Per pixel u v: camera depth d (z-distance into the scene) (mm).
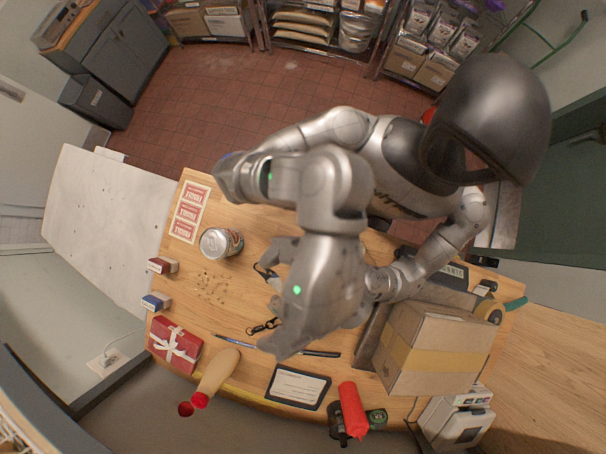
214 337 484
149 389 380
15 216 755
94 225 552
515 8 560
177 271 494
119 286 540
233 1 1028
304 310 136
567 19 416
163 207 554
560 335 303
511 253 935
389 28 1189
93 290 627
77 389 242
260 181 207
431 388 289
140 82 1338
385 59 1259
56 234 550
